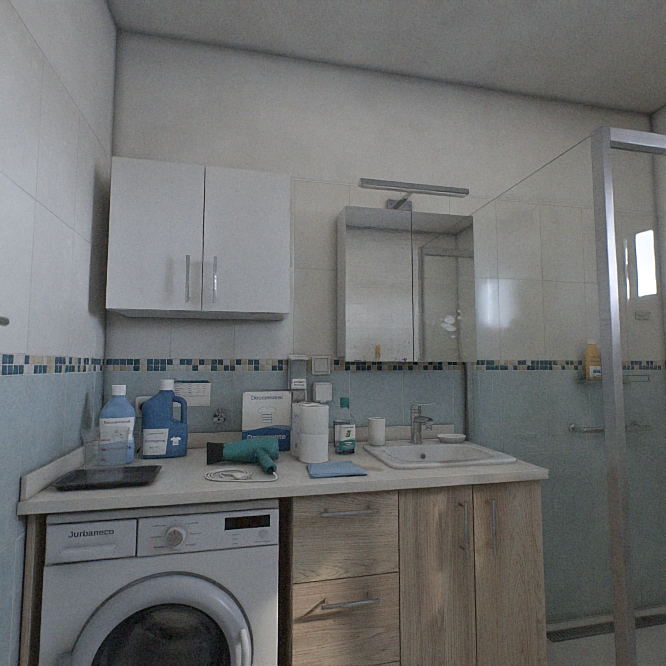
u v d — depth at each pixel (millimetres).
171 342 1704
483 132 2107
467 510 1252
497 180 2104
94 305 1524
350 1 1619
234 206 1561
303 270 1846
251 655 1150
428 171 2024
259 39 1807
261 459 1321
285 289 1580
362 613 1205
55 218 1198
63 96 1237
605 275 1214
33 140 1066
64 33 1252
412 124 2024
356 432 1828
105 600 1082
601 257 1229
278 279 1577
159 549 1112
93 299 1512
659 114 2304
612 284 1204
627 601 1136
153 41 1786
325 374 1824
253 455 1395
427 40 1813
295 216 1857
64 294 1267
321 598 1183
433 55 1900
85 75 1420
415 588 1244
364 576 1216
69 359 1312
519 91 2150
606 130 1241
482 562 1296
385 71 2004
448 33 1774
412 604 1238
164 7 1646
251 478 1209
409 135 2016
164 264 1492
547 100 2207
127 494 1079
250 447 1399
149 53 1778
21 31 1001
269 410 1631
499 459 1419
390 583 1229
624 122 2308
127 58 1757
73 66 1320
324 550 1195
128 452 1411
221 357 1742
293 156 1882
